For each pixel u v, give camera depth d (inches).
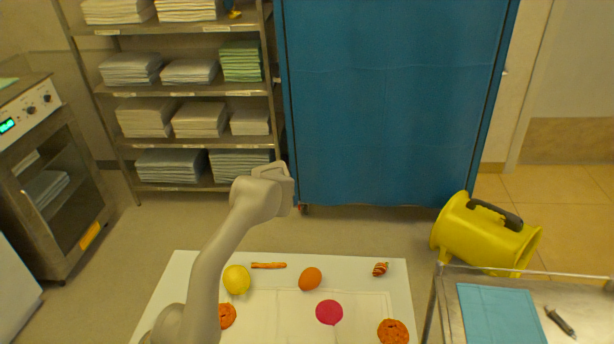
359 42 72.55
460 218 80.00
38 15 101.80
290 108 82.48
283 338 40.56
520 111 102.40
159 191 118.50
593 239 91.85
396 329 39.53
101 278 92.76
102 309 85.71
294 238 98.42
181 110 102.28
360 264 47.59
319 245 95.92
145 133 101.16
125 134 102.58
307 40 72.77
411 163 87.11
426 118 80.06
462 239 79.02
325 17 70.29
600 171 111.47
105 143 123.85
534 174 112.47
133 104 100.69
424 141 83.24
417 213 102.79
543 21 89.33
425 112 79.38
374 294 44.04
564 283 43.63
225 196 114.21
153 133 100.88
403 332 39.51
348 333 40.51
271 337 40.75
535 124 108.47
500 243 74.73
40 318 85.01
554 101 104.14
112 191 120.20
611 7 90.32
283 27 72.85
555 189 106.70
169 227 105.23
